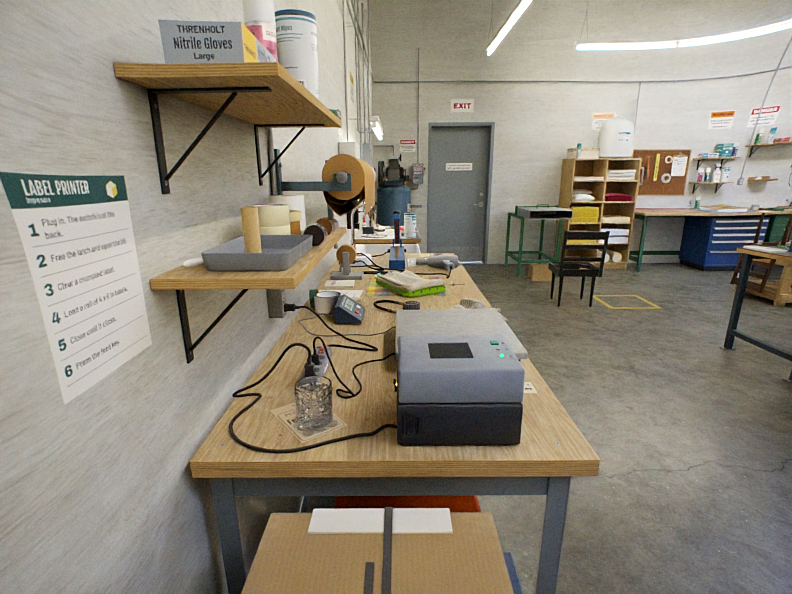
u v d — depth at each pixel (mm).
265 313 1440
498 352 940
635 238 7427
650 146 7015
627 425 2690
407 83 6763
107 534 656
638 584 1647
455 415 888
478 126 7035
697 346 3902
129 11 727
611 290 5785
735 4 6519
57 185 563
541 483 926
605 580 1661
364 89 5059
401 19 6517
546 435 952
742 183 6924
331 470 877
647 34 6576
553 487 924
